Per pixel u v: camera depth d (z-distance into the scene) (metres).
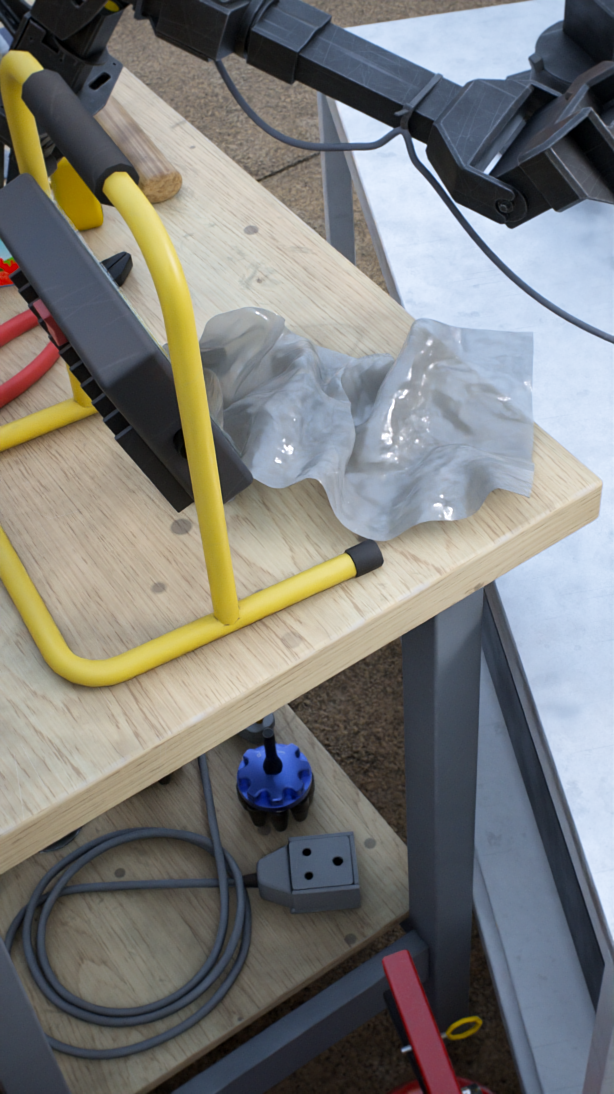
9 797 0.883
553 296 1.336
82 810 0.900
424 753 1.246
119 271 1.166
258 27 0.969
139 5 0.986
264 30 0.969
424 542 0.990
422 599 0.975
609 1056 1.014
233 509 1.018
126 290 1.171
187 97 2.865
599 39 1.400
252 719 0.946
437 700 1.173
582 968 1.467
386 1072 1.644
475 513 1.004
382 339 1.118
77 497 1.034
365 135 1.507
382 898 1.506
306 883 1.476
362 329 1.127
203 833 1.564
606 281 1.345
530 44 1.595
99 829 1.574
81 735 0.908
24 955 1.488
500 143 0.969
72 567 0.994
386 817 1.846
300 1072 1.649
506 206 0.928
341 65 0.966
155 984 1.461
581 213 1.409
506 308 1.330
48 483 1.044
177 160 1.276
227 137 2.774
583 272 1.355
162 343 1.129
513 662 1.117
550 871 1.543
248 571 0.983
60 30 1.020
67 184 1.184
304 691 0.961
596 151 0.903
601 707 1.057
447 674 1.156
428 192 1.442
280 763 1.526
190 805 1.586
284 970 1.463
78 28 1.014
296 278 1.169
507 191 0.921
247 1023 1.441
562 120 0.899
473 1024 1.673
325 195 1.771
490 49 1.593
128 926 1.502
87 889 1.523
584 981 1.466
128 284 1.176
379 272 2.504
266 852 1.546
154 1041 1.416
